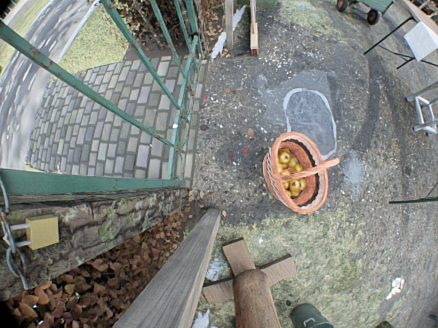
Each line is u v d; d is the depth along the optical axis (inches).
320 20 50.62
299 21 49.94
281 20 49.68
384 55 48.48
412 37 21.76
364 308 31.54
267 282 30.75
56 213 6.06
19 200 4.56
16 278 2.39
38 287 4.56
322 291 34.16
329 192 39.16
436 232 34.32
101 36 50.89
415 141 41.42
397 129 42.19
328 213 38.22
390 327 24.32
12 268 2.28
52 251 5.21
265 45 47.08
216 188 39.71
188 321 6.45
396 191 38.53
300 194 37.66
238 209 38.83
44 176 5.73
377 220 37.26
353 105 43.44
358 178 39.61
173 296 7.15
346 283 34.10
